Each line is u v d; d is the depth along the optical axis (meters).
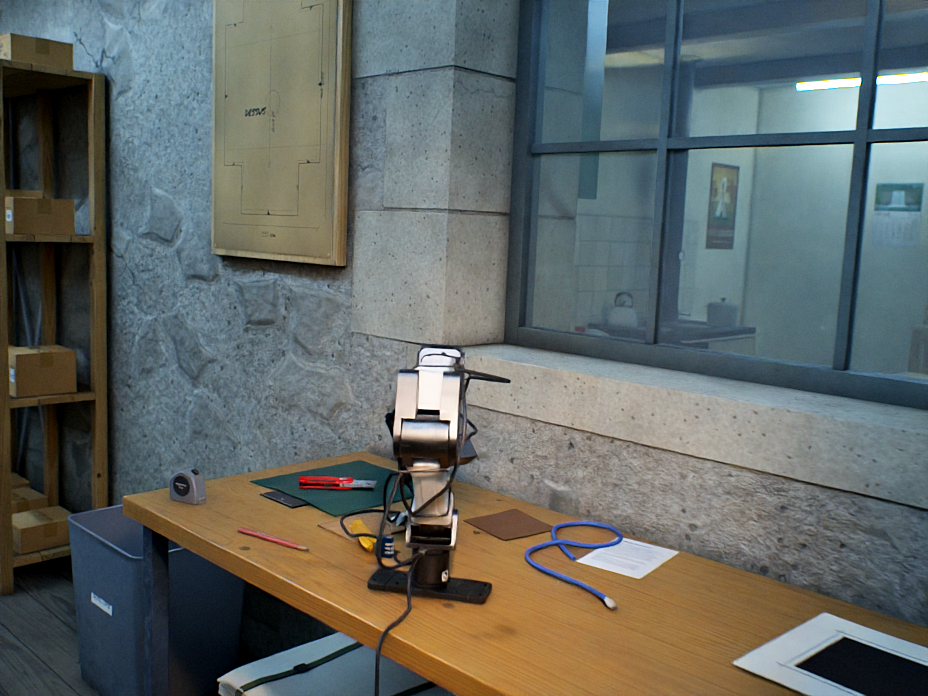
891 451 1.482
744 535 1.680
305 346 2.603
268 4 2.563
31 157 3.913
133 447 3.404
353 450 2.478
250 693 1.949
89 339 3.616
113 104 3.346
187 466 3.126
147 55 3.144
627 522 1.861
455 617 1.398
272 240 2.621
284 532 1.746
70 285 3.712
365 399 2.428
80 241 3.346
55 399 3.349
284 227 2.575
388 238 2.319
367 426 2.429
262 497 1.960
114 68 3.322
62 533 3.483
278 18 2.534
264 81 2.600
